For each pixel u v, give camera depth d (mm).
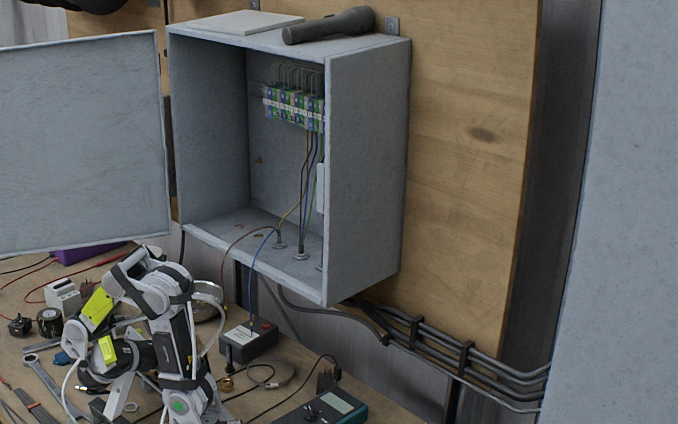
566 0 1135
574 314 549
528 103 999
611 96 474
